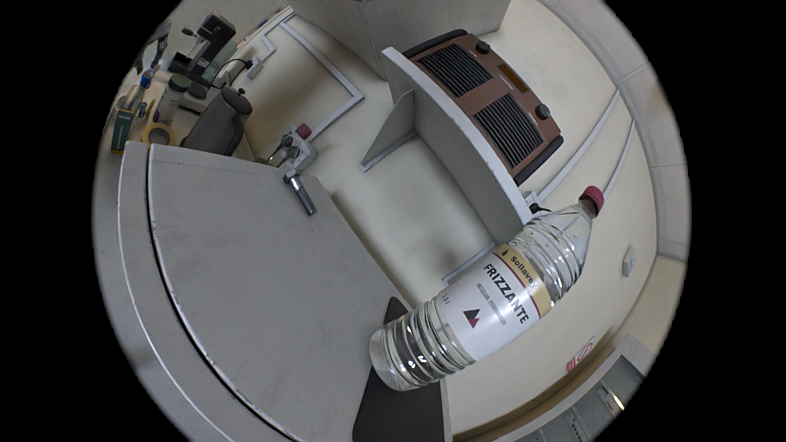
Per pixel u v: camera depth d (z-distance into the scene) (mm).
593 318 396
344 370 119
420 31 309
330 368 110
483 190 311
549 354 436
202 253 77
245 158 501
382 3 189
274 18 481
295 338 107
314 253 204
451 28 328
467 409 497
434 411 144
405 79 260
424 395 161
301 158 453
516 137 250
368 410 96
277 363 79
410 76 238
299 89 489
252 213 146
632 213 333
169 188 63
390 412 107
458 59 251
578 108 365
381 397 118
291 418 52
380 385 131
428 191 464
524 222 232
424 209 468
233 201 128
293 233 190
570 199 406
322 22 374
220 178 122
